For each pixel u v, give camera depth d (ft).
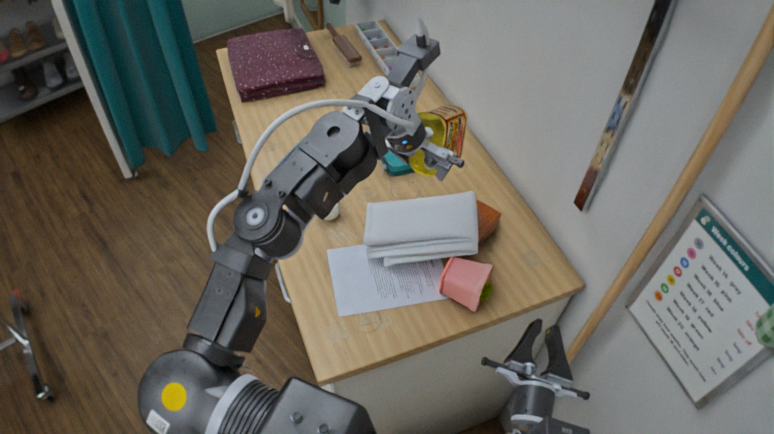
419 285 3.478
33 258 6.803
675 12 2.213
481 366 4.052
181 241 7.121
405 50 2.130
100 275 6.679
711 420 2.610
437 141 2.579
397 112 2.042
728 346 2.370
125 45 6.333
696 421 2.731
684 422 2.834
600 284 3.368
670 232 2.644
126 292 6.526
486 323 3.314
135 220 7.342
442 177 2.565
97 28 5.779
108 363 5.849
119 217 7.369
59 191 7.680
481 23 3.911
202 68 9.978
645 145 2.661
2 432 5.144
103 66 6.122
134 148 7.209
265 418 1.623
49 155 8.230
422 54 2.097
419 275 3.531
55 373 5.701
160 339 6.109
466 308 3.373
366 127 4.550
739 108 2.037
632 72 2.540
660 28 2.276
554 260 3.652
